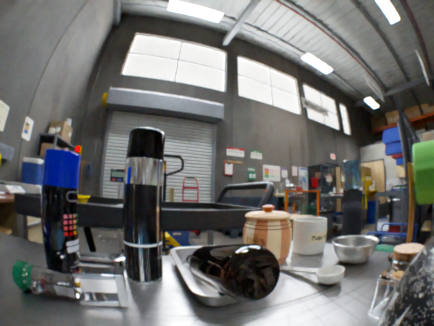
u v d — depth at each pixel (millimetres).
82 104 3371
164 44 4506
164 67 4431
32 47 1032
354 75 6407
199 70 4838
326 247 420
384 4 1664
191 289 191
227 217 522
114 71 3756
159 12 4144
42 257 203
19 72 974
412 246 111
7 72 764
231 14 4426
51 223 171
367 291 165
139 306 170
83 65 2834
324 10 3628
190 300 205
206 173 4361
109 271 169
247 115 5137
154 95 3700
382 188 4087
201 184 4285
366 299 148
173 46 4609
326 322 131
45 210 170
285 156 5515
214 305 187
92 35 2696
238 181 4744
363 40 4248
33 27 865
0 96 769
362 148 7774
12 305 58
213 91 4801
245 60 5561
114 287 201
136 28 4076
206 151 4432
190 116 4182
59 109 2304
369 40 4147
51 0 888
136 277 229
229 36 4719
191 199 4136
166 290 225
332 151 6684
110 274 162
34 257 188
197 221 486
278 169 5320
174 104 3863
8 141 1059
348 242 345
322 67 4523
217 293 184
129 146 266
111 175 1658
